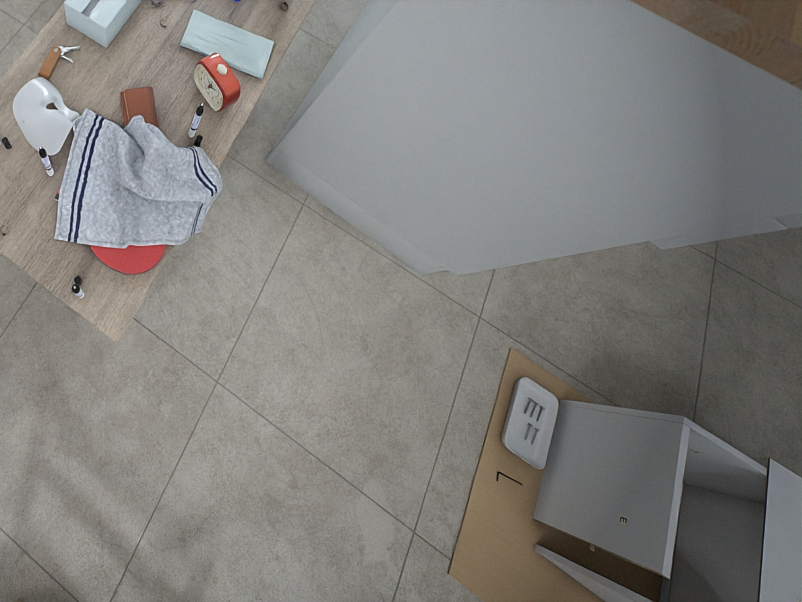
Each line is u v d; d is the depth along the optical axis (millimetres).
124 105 975
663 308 1291
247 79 1017
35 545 1071
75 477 1121
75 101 990
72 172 922
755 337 1267
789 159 563
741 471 939
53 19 1067
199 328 1251
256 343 1239
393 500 1115
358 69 912
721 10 507
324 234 1352
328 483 1125
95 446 1145
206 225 1356
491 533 1090
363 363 1226
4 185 918
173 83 1010
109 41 1036
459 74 774
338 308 1276
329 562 1068
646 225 749
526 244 955
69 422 1164
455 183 962
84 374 1205
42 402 1179
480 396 1201
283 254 1328
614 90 636
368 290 1295
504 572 1063
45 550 1068
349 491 1120
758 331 1273
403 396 1198
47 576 1050
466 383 1212
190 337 1242
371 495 1118
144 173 864
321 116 1092
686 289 1311
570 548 1082
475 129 832
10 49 1568
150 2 1090
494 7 660
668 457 923
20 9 1630
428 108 868
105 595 1040
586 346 1251
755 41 507
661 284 1315
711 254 1349
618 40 590
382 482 1128
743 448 1168
